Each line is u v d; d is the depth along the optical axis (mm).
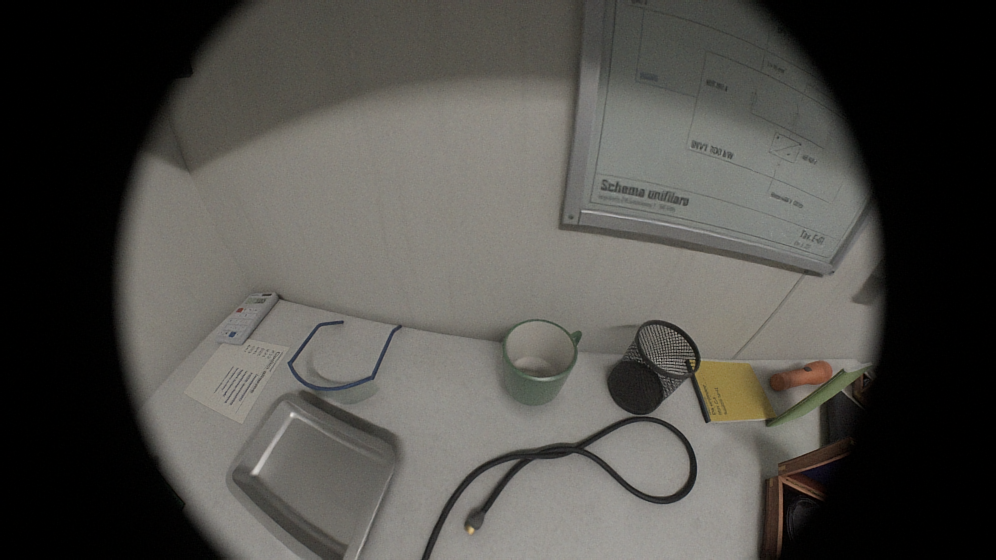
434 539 147
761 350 288
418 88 168
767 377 255
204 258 314
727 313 257
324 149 212
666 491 171
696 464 182
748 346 288
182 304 269
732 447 189
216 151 216
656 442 216
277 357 296
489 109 175
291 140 206
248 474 151
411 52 147
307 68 153
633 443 220
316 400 252
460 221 250
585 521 162
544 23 123
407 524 158
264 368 276
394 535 148
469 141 196
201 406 199
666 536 136
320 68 154
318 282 365
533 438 235
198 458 145
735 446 189
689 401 251
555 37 129
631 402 242
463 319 350
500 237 255
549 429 243
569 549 142
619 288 268
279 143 208
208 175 246
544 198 219
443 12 123
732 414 218
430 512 170
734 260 210
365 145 207
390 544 141
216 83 149
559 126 175
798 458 119
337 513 152
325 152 214
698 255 219
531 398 232
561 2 110
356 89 169
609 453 215
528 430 243
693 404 247
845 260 154
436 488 190
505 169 208
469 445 229
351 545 119
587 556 135
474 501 182
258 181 247
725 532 121
